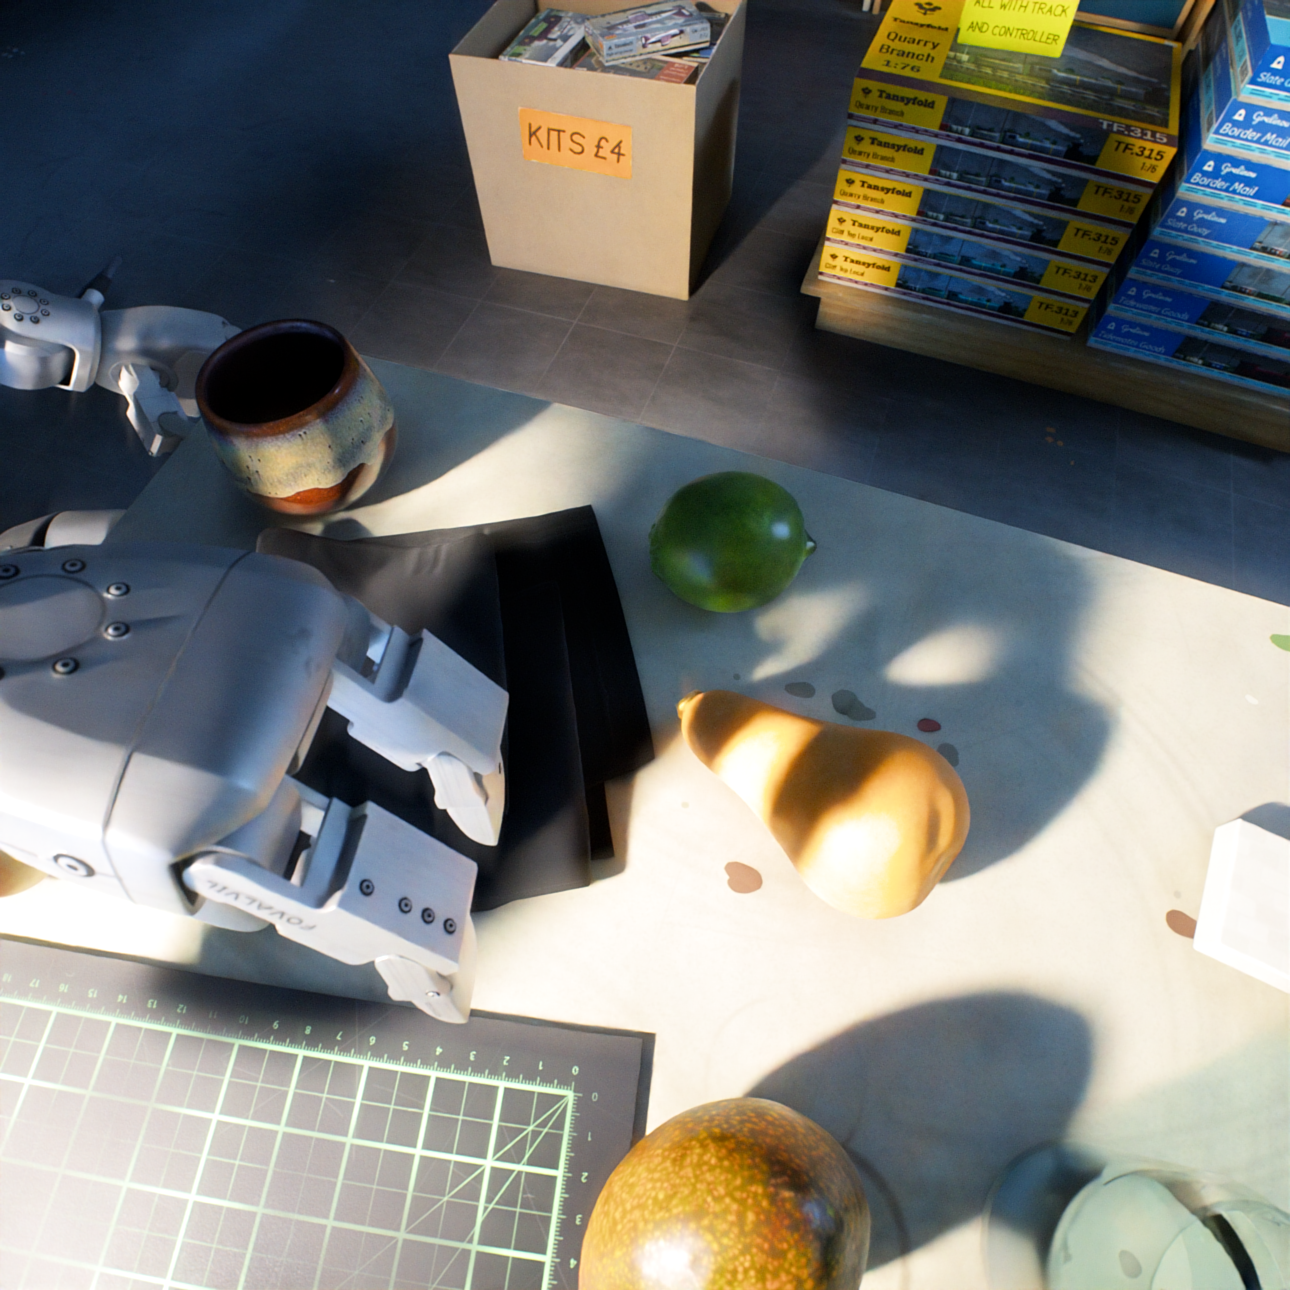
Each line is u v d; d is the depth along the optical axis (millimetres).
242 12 2320
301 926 158
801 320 1604
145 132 1997
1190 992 282
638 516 386
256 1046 274
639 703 336
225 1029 276
